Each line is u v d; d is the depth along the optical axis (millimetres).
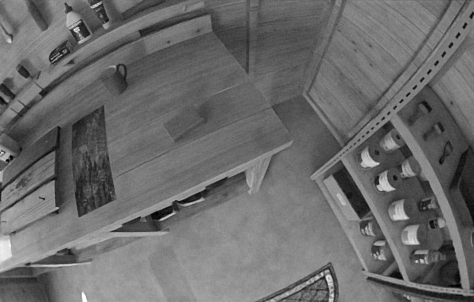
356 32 886
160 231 1089
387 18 647
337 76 1239
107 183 477
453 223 362
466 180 381
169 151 521
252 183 1001
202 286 1096
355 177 878
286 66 1319
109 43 555
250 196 1352
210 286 1097
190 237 1235
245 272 1139
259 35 958
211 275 1130
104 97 611
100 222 432
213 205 1127
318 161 1453
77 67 588
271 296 1063
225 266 1156
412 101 542
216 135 536
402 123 505
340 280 1083
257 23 875
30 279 797
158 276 1112
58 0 283
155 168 497
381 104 941
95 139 537
